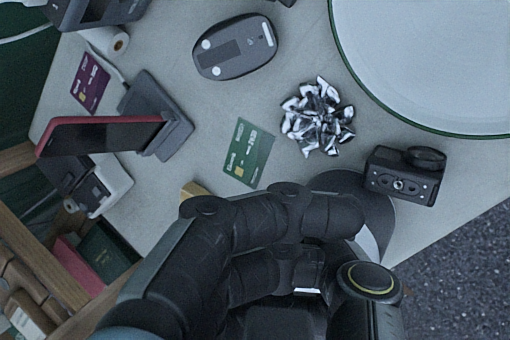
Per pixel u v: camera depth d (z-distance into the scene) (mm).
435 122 407
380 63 413
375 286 175
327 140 459
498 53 364
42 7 432
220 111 535
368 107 445
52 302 674
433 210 457
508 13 350
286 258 197
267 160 532
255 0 455
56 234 1264
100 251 1073
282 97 487
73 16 427
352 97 448
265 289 193
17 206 1338
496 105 381
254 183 554
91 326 663
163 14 517
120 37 538
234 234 170
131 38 555
